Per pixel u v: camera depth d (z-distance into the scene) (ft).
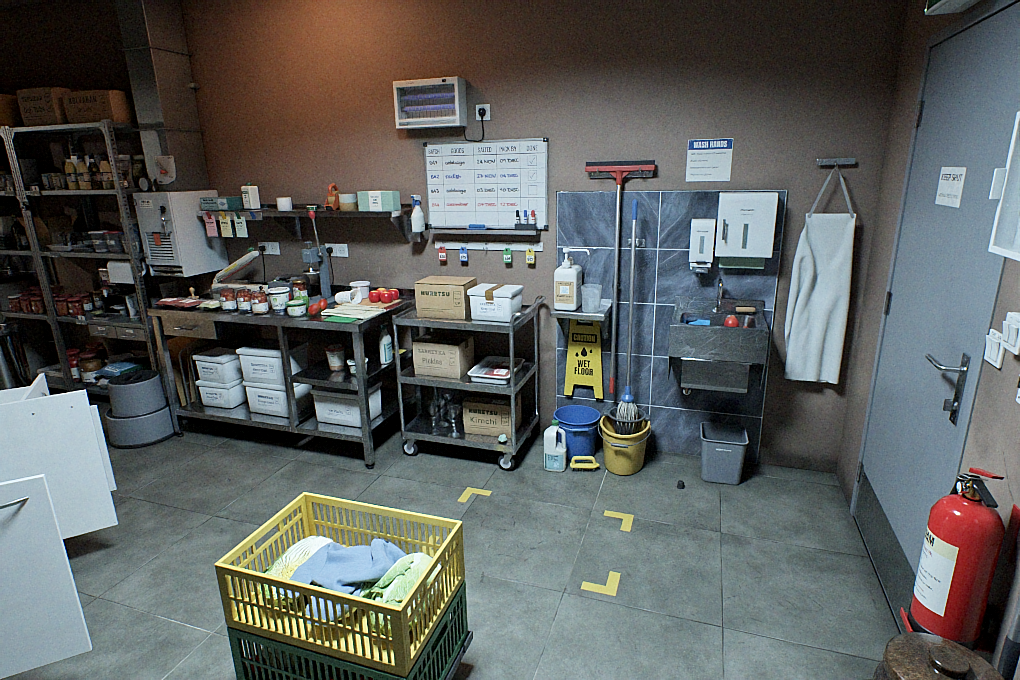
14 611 5.770
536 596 7.498
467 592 7.598
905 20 8.253
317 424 11.229
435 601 5.444
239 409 12.036
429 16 10.459
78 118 12.249
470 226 11.033
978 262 5.510
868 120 8.726
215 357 11.845
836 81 8.726
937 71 6.911
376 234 12.035
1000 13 5.440
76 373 14.539
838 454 10.187
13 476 7.649
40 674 6.490
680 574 7.842
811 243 9.258
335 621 5.055
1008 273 4.937
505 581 7.784
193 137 12.531
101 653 6.758
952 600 4.643
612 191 10.204
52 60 13.624
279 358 11.218
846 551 8.226
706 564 8.026
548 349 11.464
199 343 12.934
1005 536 4.653
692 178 9.742
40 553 5.752
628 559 8.165
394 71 10.954
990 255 5.287
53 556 5.811
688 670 6.349
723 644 6.691
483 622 7.088
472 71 10.473
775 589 7.525
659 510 9.308
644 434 10.269
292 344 11.723
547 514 9.270
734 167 9.496
